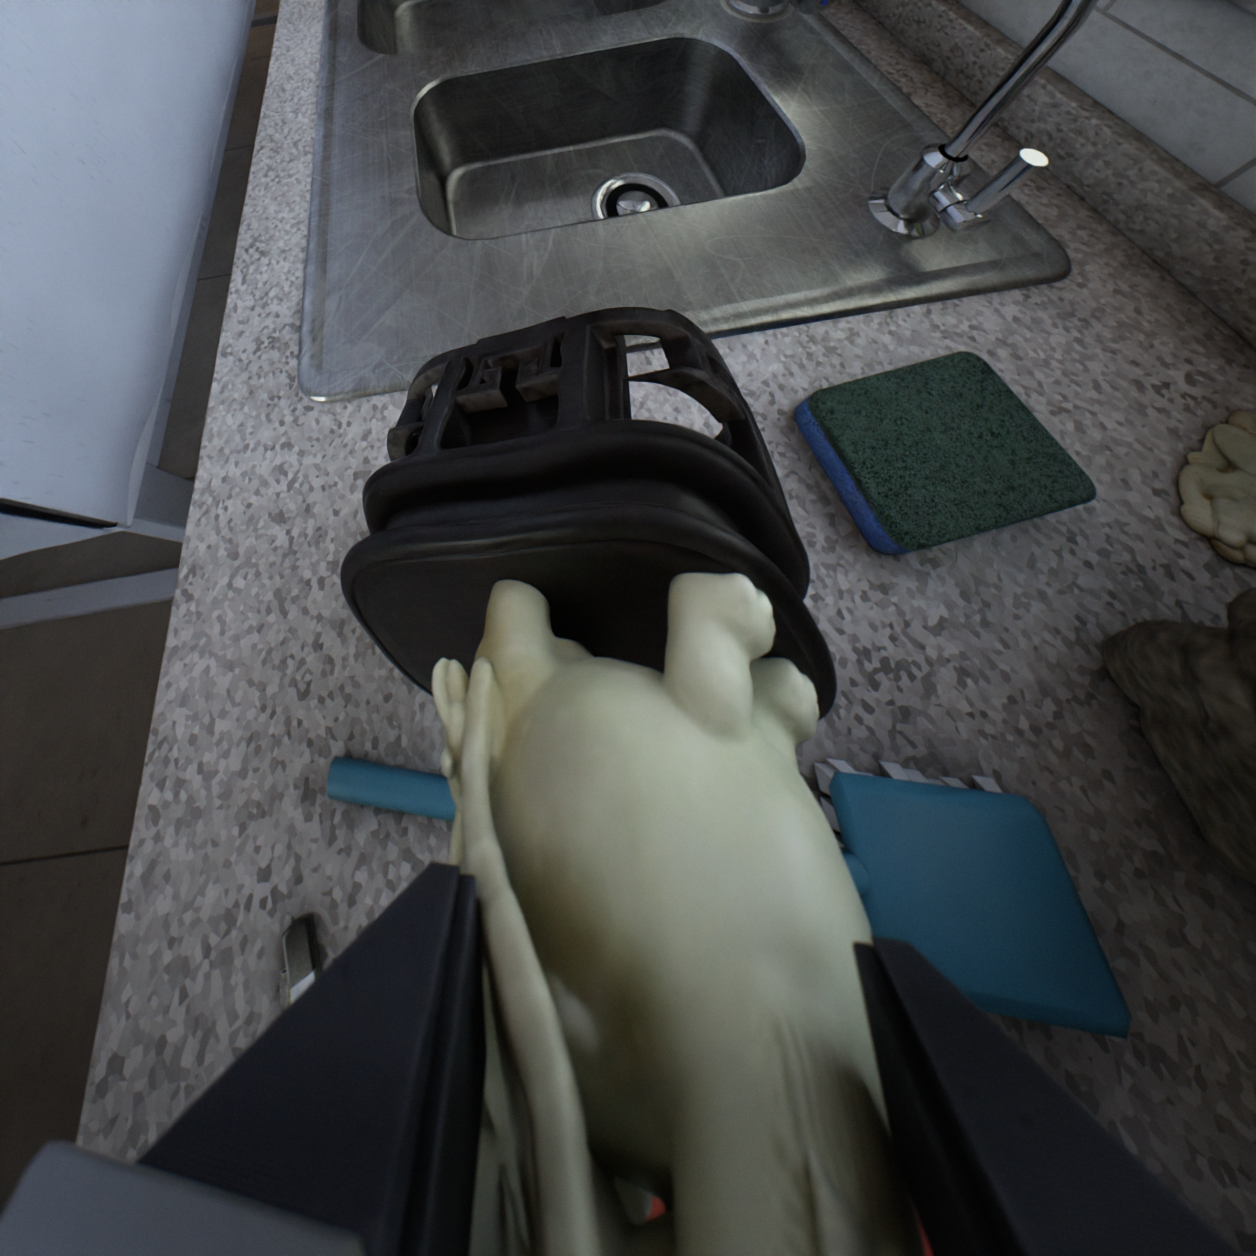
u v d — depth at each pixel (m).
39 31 0.377
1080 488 0.238
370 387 0.339
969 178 0.375
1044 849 0.179
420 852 0.217
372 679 0.253
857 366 0.310
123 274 0.426
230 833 0.227
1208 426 0.269
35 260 0.337
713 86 0.533
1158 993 0.176
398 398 0.335
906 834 0.185
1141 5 0.318
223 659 0.265
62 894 0.769
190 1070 0.192
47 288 0.340
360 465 0.314
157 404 0.441
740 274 0.354
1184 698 0.188
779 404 0.303
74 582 1.019
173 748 0.247
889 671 0.230
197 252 0.569
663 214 0.392
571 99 0.565
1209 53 0.293
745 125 0.489
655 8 0.553
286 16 0.652
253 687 0.257
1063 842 0.197
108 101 0.438
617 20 0.549
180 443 1.160
